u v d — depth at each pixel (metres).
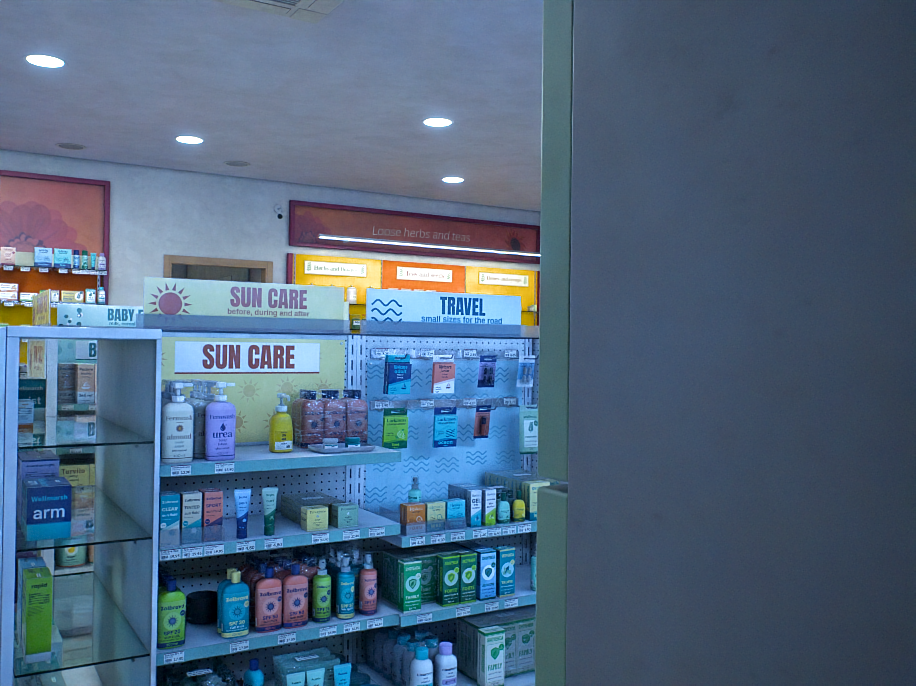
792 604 0.201
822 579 0.194
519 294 10.217
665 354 0.238
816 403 0.197
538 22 4.373
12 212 7.475
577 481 0.269
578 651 0.267
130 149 7.360
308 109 6.040
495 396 3.077
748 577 0.212
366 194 9.215
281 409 2.445
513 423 3.117
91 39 4.703
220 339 2.568
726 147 0.220
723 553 0.219
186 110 6.108
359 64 5.061
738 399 0.216
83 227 7.770
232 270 9.942
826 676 0.193
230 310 2.597
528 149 7.165
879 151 0.184
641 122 0.247
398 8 4.216
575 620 0.269
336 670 2.345
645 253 0.245
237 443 2.595
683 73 0.234
